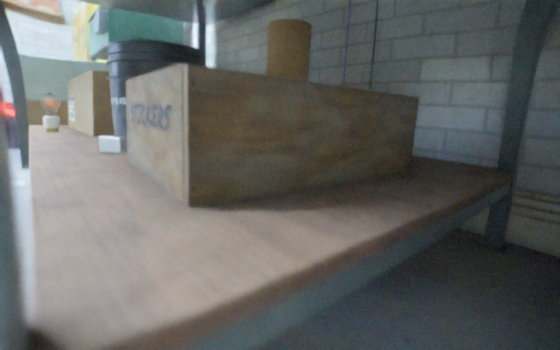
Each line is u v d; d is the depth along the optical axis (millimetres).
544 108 672
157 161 379
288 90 353
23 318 111
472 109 795
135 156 482
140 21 1755
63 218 252
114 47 643
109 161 525
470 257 642
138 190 355
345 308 455
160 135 361
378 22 982
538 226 679
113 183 379
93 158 545
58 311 137
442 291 508
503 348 376
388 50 965
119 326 132
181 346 144
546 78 666
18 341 102
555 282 549
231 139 319
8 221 93
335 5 1104
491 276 558
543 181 684
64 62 1373
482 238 742
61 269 173
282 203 332
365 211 321
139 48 628
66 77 1390
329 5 1125
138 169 472
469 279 548
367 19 1011
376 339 390
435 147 881
